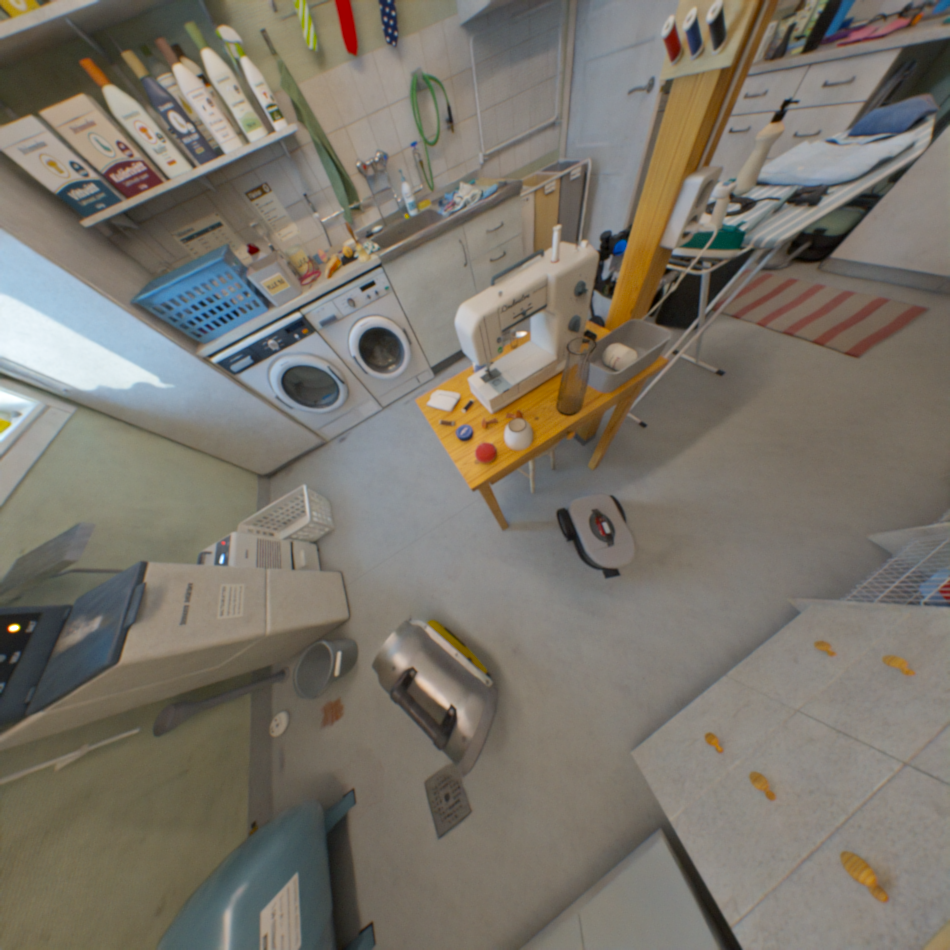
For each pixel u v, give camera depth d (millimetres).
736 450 1209
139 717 798
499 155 1652
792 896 362
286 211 1365
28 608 589
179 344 1162
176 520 1209
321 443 1981
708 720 687
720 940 508
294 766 997
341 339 1513
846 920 322
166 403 1273
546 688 935
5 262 805
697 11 363
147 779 749
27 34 756
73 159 909
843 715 511
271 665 1215
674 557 1048
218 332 1233
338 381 1636
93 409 1165
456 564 1254
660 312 1711
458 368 2091
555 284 520
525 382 686
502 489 1408
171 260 1288
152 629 615
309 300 1284
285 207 1354
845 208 1599
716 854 448
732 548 1016
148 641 598
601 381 645
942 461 996
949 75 1277
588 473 1333
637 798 758
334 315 1383
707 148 457
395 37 1128
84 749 652
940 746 398
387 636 1160
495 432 698
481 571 1208
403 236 1607
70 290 901
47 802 612
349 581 1346
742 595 936
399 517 1478
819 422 1183
